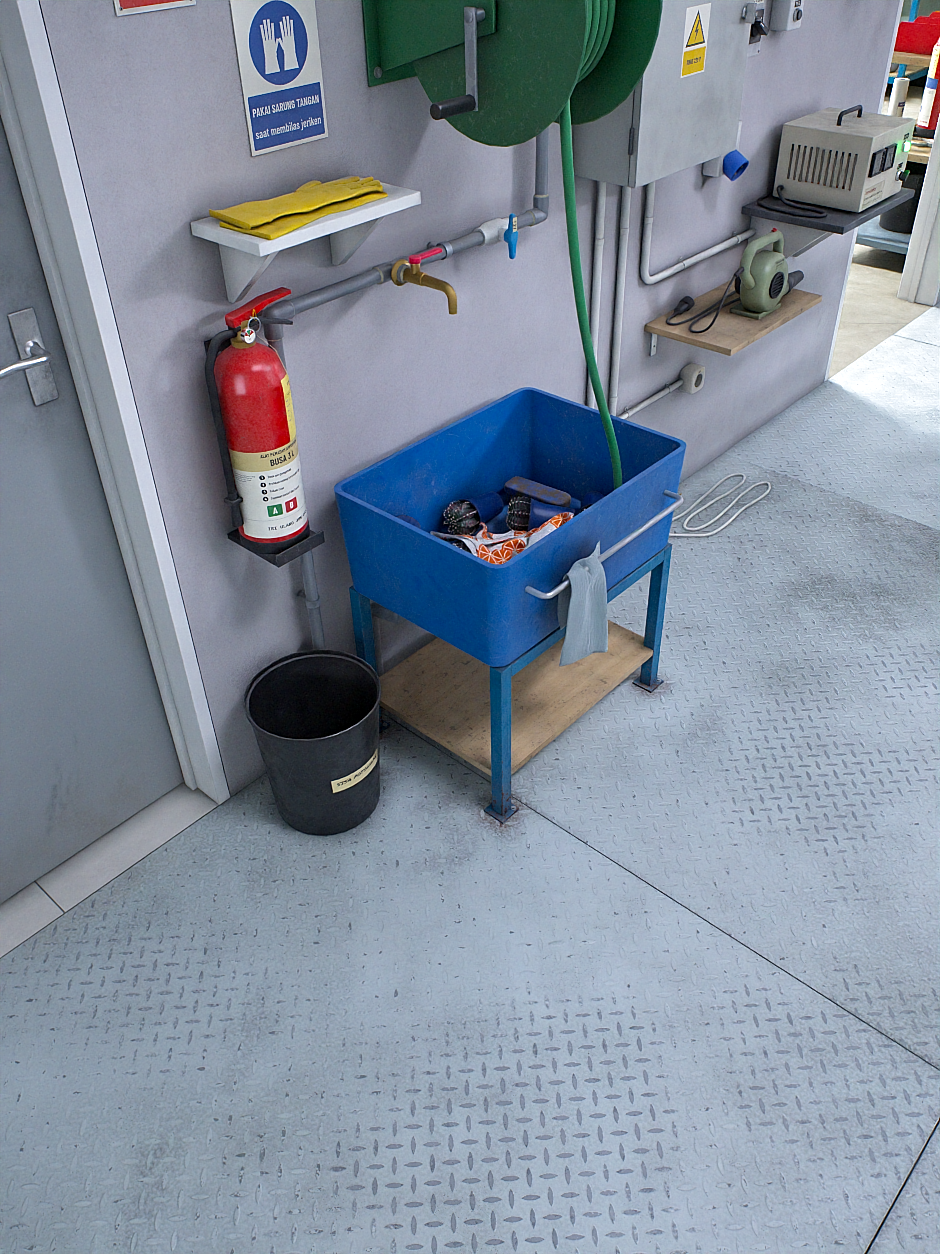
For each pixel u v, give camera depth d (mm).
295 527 1841
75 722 1965
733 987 1834
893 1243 1498
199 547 1879
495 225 2042
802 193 2812
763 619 2671
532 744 2163
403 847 2104
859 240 4694
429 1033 1778
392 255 1943
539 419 2339
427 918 1966
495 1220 1537
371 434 2097
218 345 1630
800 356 3526
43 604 1807
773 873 2029
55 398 1663
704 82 2175
